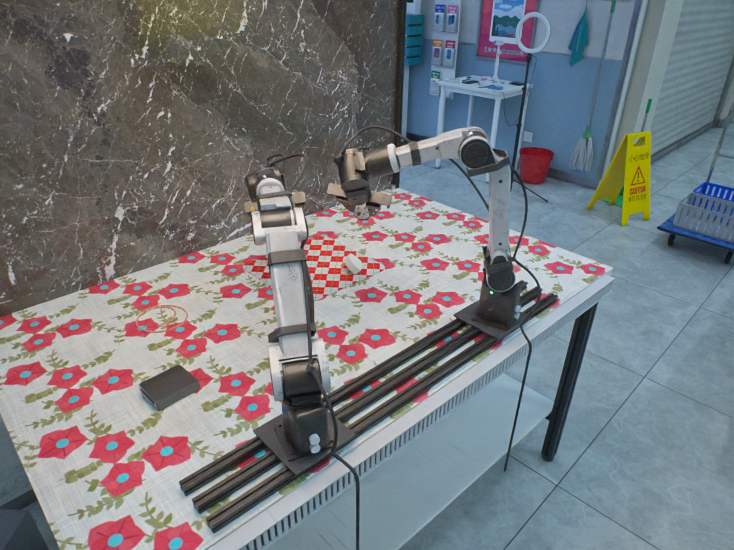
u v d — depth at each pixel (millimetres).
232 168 1548
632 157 3576
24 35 1088
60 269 1322
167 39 1287
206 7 1321
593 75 4016
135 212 1400
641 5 3646
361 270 1478
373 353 1161
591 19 3882
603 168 4237
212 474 858
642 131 3905
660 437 1994
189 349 1167
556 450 1882
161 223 1462
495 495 1769
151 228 1448
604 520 1686
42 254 1279
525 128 4572
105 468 883
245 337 1208
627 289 2943
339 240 1648
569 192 4256
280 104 1575
